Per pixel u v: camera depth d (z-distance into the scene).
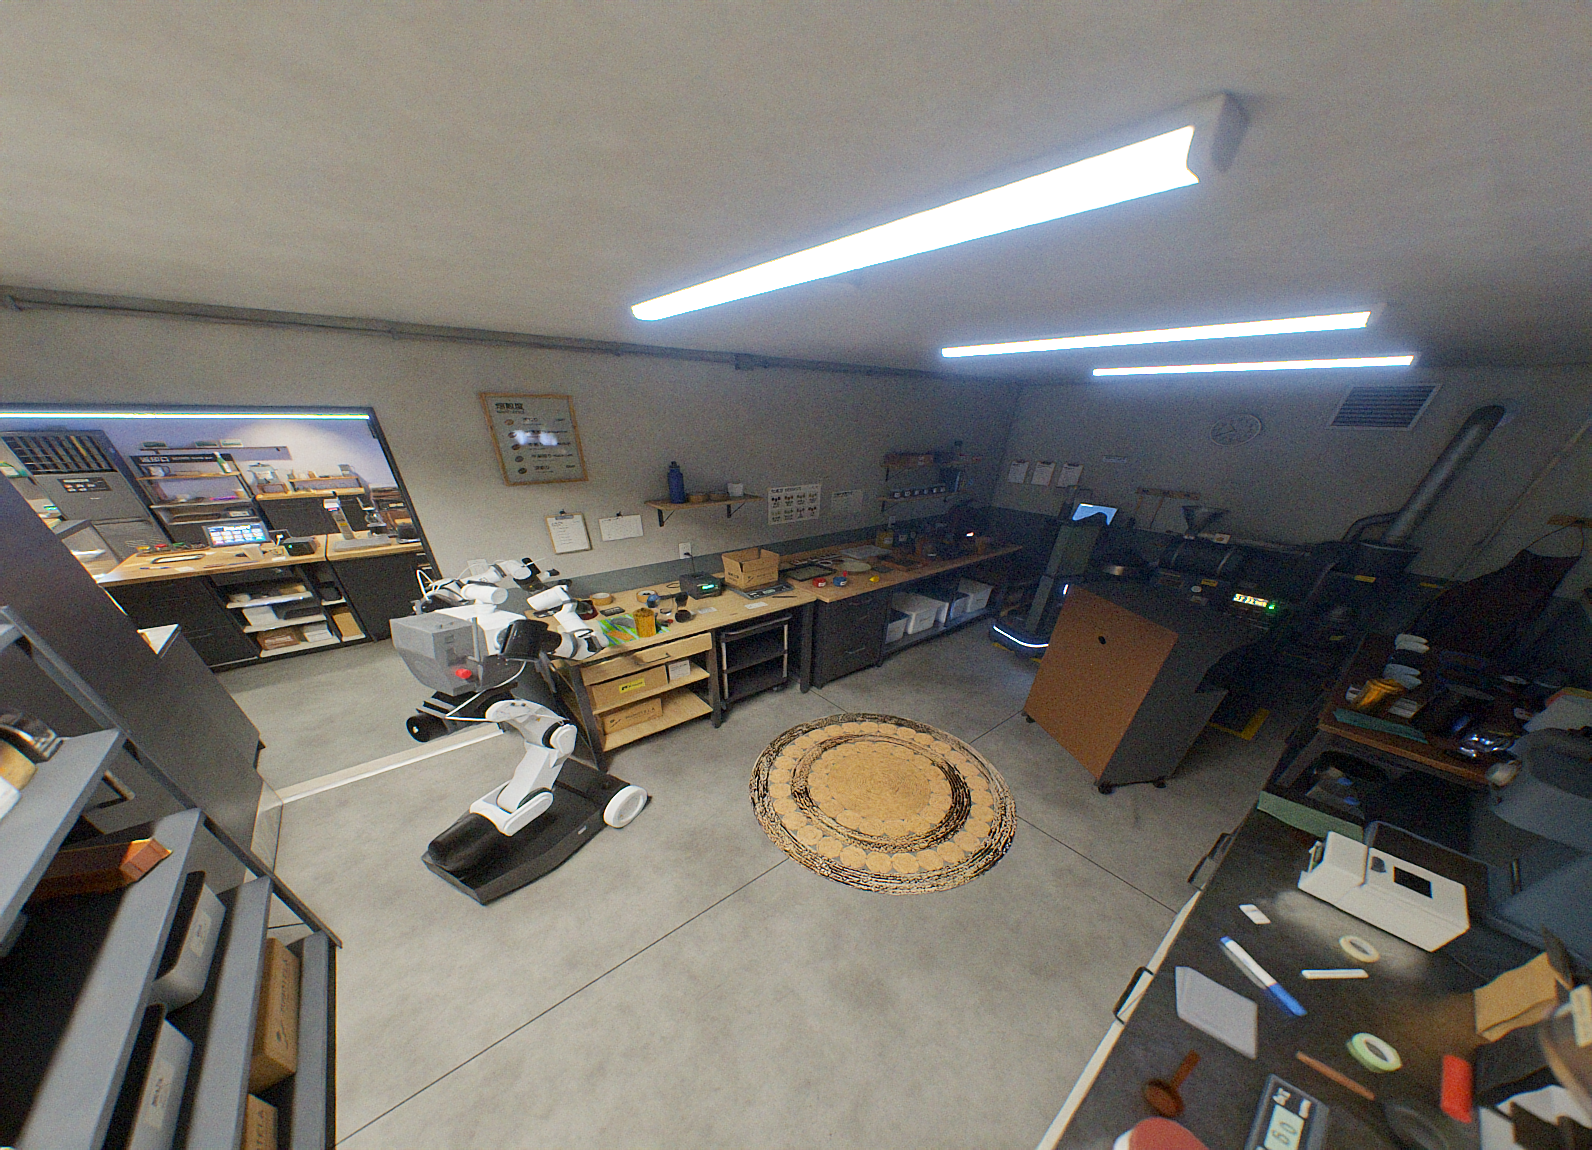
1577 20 0.340
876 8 0.341
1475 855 1.780
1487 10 0.334
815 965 1.569
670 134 0.503
